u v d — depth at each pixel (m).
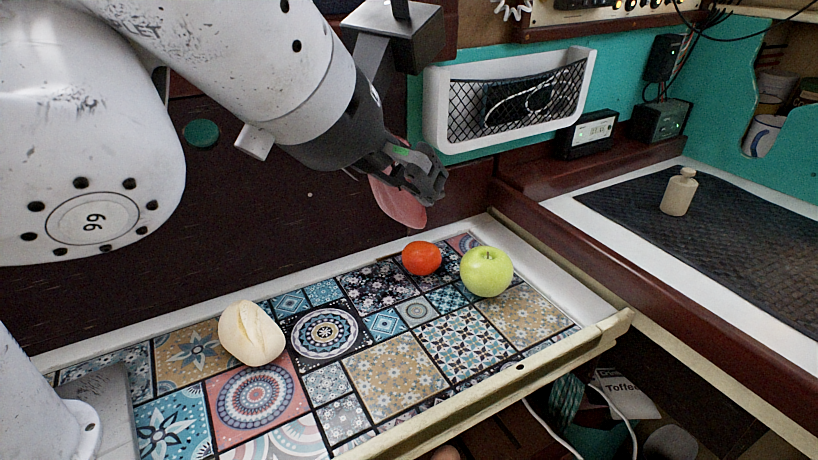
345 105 0.249
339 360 0.517
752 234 0.670
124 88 0.155
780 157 0.774
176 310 0.586
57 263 0.477
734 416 0.606
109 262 0.505
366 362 0.513
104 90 0.146
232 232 0.563
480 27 0.611
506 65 0.656
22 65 0.139
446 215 0.747
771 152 0.784
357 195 0.632
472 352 0.525
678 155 0.920
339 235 0.653
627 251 0.639
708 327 0.480
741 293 0.558
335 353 0.524
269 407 0.464
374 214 0.666
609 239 0.665
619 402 0.907
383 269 0.660
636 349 0.727
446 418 0.441
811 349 0.485
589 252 0.604
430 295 0.611
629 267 0.555
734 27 0.781
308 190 0.588
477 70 0.634
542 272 0.653
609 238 0.667
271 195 0.564
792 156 0.758
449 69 0.610
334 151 0.271
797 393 0.418
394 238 0.717
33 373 0.359
